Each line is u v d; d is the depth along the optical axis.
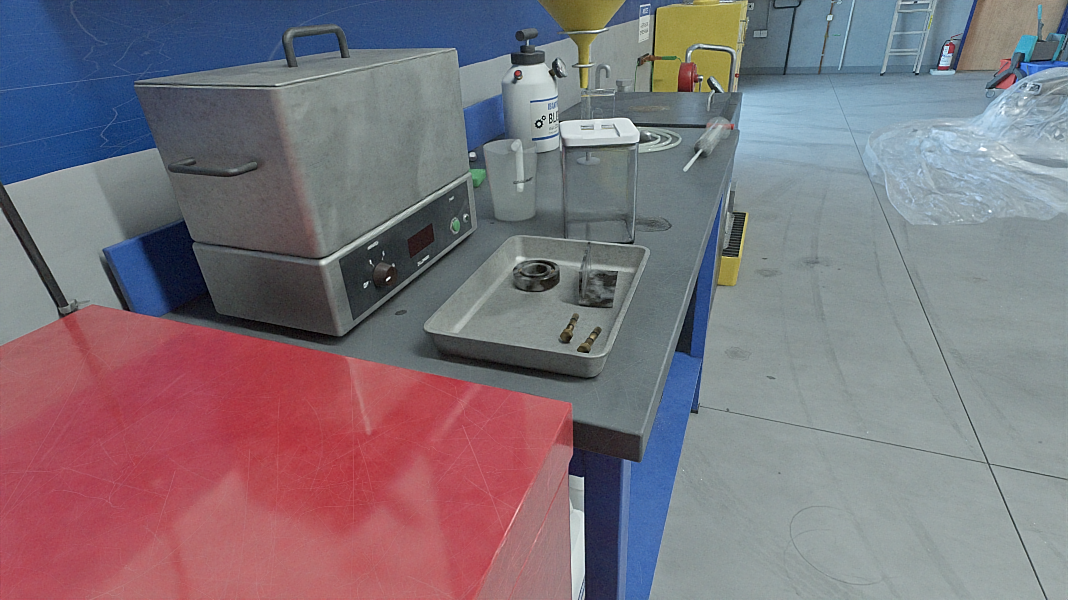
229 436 0.391
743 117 5.800
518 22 1.586
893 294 2.455
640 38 3.004
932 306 2.352
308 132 0.525
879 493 1.521
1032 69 5.435
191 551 0.310
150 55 0.671
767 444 1.697
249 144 0.526
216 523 0.326
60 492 0.354
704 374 2.015
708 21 3.167
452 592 0.281
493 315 0.659
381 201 0.641
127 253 0.652
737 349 2.143
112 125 0.642
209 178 0.567
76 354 0.496
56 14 0.582
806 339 2.181
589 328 0.623
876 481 1.557
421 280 0.755
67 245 0.617
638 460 0.490
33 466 0.376
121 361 0.483
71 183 0.613
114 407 0.427
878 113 5.622
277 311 0.627
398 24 1.091
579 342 0.599
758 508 1.494
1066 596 1.260
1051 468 1.575
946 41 7.330
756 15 8.031
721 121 1.718
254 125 0.513
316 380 0.444
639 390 0.526
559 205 0.995
